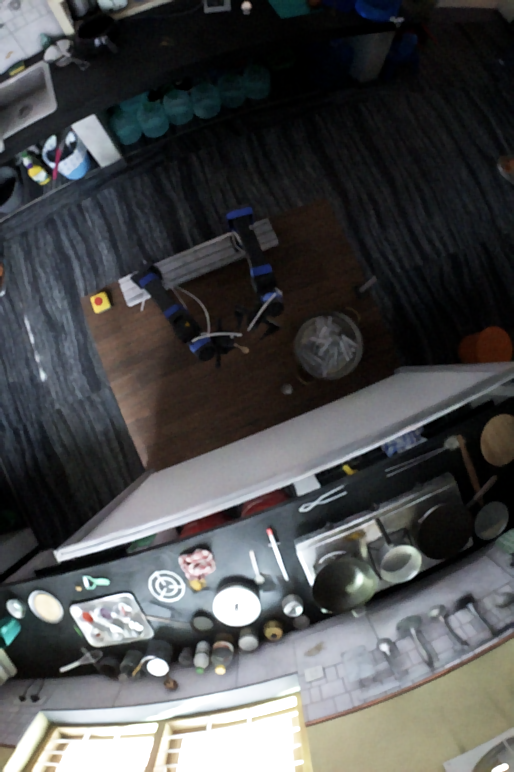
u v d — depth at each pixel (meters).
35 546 2.580
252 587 1.807
